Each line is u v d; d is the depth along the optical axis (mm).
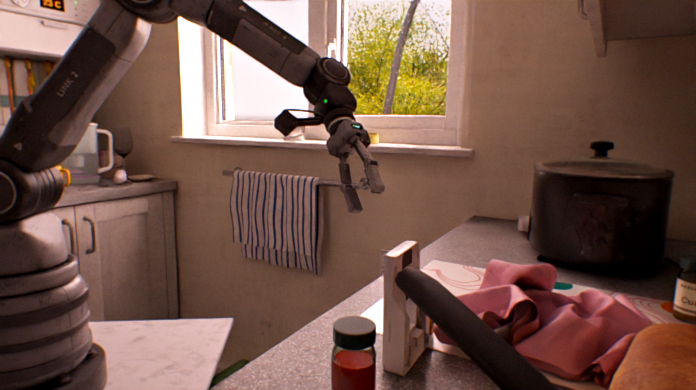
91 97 643
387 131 1564
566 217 817
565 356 473
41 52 1763
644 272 827
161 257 1938
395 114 1577
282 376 474
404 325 464
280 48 638
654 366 311
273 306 1766
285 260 1628
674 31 923
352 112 635
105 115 2167
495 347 238
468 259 888
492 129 1257
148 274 1899
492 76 1240
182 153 1923
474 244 999
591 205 788
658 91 1056
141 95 2012
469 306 558
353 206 584
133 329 956
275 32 647
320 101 640
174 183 1946
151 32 1925
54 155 654
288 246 1578
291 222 1569
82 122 669
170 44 1875
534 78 1187
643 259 786
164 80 1922
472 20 1248
